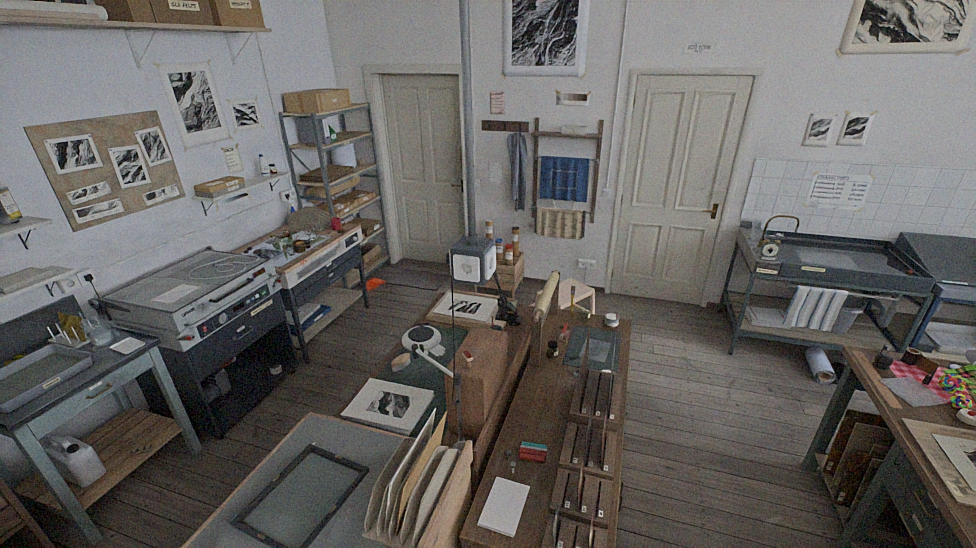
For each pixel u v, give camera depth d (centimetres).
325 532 150.0
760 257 339.8
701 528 241.9
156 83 294.7
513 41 393.9
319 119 403.0
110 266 281.0
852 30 321.4
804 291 330.1
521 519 168.0
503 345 213.9
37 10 209.0
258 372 350.4
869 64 327.0
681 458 283.2
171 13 269.7
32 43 233.2
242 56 354.2
